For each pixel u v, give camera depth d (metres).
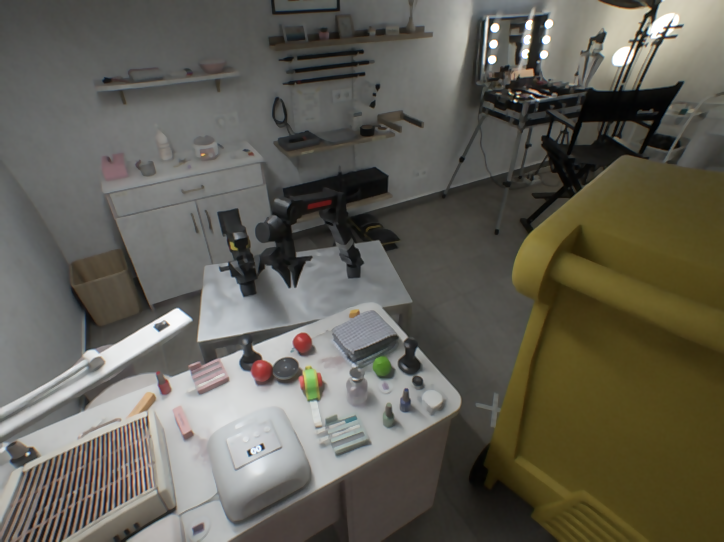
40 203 2.275
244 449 0.931
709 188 1.026
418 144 3.419
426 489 1.413
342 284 1.681
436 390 1.183
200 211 2.378
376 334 1.271
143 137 2.361
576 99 3.099
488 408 1.994
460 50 3.162
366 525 1.304
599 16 3.736
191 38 2.237
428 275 2.870
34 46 1.988
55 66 2.039
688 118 3.382
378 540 1.431
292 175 2.972
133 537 0.833
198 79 2.204
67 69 2.060
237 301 1.597
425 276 2.861
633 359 0.953
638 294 0.768
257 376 1.169
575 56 3.841
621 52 3.929
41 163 2.190
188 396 1.167
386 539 1.531
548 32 3.522
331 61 2.698
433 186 3.756
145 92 2.254
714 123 3.361
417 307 2.595
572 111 3.144
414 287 2.761
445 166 3.705
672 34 3.900
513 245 3.181
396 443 1.050
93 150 2.268
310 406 1.141
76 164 2.262
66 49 2.028
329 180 3.043
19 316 1.625
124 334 2.406
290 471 0.909
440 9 2.902
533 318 1.084
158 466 0.906
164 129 2.397
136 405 1.112
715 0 3.704
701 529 1.054
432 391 1.154
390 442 1.053
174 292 2.555
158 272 2.435
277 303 1.586
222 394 1.173
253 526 0.893
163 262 2.420
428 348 2.314
